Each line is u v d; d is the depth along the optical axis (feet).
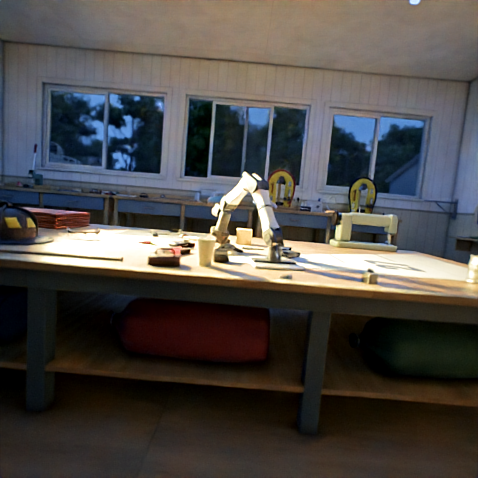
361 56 12.522
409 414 4.479
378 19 10.098
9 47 13.820
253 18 10.604
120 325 4.336
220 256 4.351
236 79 13.940
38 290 3.730
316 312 3.749
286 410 4.339
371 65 13.193
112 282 3.634
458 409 4.705
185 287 3.638
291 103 14.150
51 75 13.937
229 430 3.855
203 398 4.450
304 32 11.182
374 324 4.576
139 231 7.479
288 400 4.574
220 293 3.644
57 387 4.403
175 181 14.403
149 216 14.568
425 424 4.289
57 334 4.721
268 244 4.467
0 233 4.396
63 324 5.096
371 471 3.415
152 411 4.079
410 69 13.250
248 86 13.970
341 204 14.493
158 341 4.084
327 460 3.514
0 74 13.789
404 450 3.770
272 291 3.640
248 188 4.799
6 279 3.634
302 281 3.624
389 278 4.248
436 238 14.642
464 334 4.295
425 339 4.166
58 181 14.412
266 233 4.501
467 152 13.711
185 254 4.799
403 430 4.127
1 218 4.409
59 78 13.949
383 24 10.336
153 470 3.189
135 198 12.455
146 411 4.068
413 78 13.918
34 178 13.258
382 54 12.231
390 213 14.529
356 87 13.963
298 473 3.306
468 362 4.104
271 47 12.422
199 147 117.553
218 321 4.158
